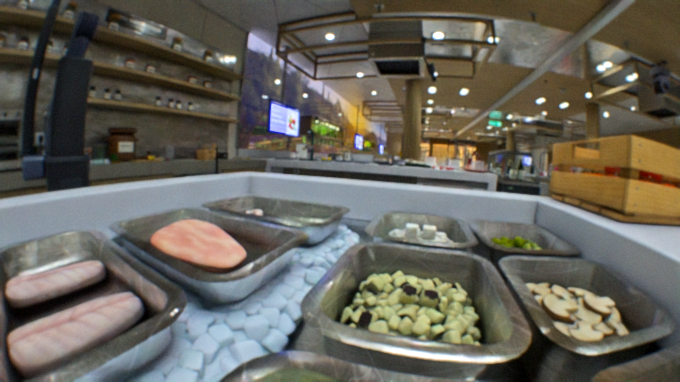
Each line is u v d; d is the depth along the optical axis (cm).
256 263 19.5
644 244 11.3
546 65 215.8
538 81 284.1
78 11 70.7
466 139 1226.9
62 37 67.5
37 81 31.3
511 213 41.2
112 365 6.8
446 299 18.8
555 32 152.5
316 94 464.0
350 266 22.6
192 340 13.6
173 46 150.9
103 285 15.4
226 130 253.8
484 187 201.1
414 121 400.8
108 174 93.5
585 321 12.2
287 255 25.8
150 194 33.3
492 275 19.1
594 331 10.6
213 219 33.7
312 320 13.4
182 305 11.9
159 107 152.5
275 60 319.4
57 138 39.2
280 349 16.7
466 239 30.7
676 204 13.0
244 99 272.6
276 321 18.5
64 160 41.9
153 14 134.8
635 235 13.6
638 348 6.1
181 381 9.5
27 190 47.5
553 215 32.5
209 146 173.2
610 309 11.4
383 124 1051.9
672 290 6.0
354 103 671.6
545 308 15.0
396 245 27.4
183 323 14.8
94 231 19.3
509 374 13.1
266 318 17.7
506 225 38.6
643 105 158.4
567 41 157.3
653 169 15.2
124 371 7.4
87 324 8.4
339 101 593.2
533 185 188.7
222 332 15.0
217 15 204.0
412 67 274.0
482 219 43.3
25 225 12.3
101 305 10.7
